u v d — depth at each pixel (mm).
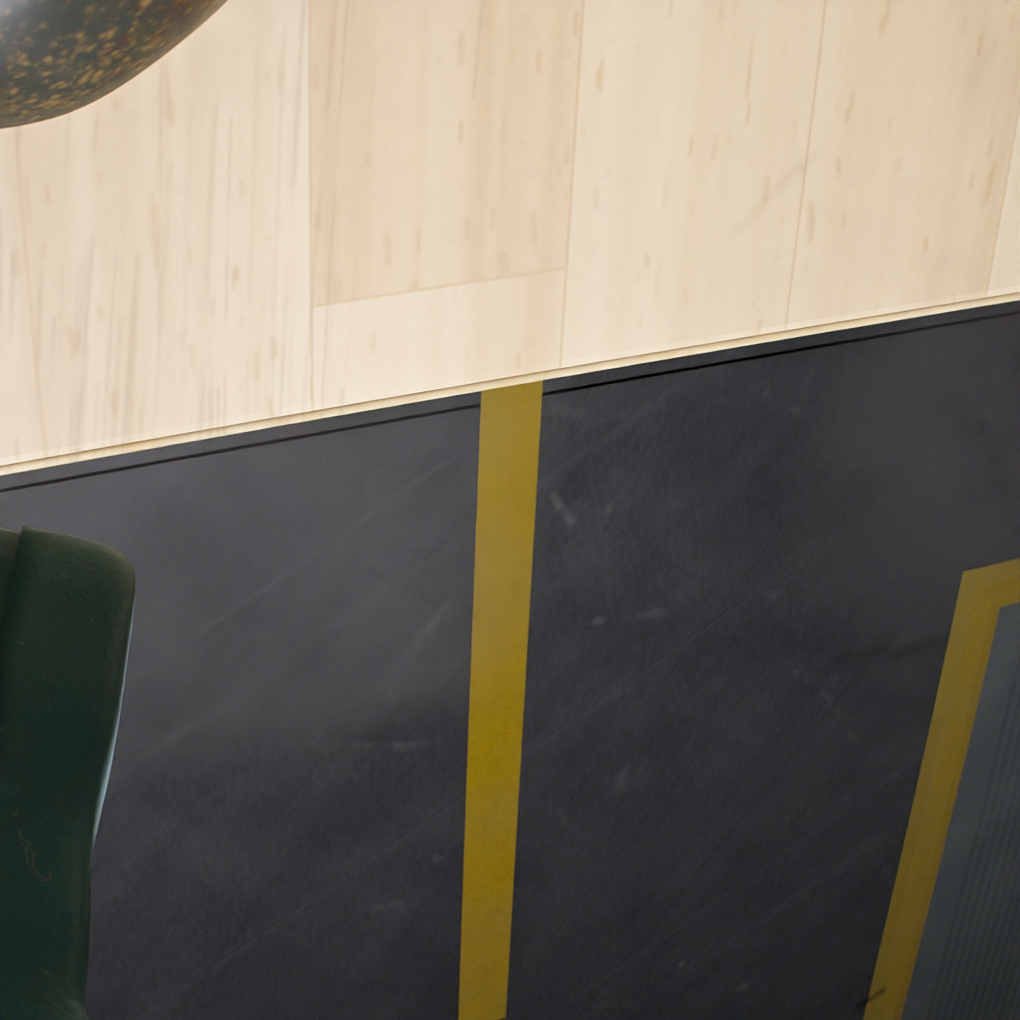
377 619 1469
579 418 1444
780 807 1781
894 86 318
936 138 328
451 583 1479
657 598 1575
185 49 266
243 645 1430
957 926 2005
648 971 1834
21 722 107
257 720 1474
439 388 314
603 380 1435
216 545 1373
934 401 1584
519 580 1504
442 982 1723
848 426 1559
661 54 297
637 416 1466
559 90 294
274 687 1463
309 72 276
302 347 300
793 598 1639
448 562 1467
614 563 1535
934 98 323
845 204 327
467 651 1522
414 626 1487
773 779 1755
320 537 1407
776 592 1627
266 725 1480
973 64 322
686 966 1854
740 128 311
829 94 314
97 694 111
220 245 285
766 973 1914
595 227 310
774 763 1744
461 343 311
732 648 1641
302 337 299
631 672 1608
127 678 1403
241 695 1455
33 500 1293
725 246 322
